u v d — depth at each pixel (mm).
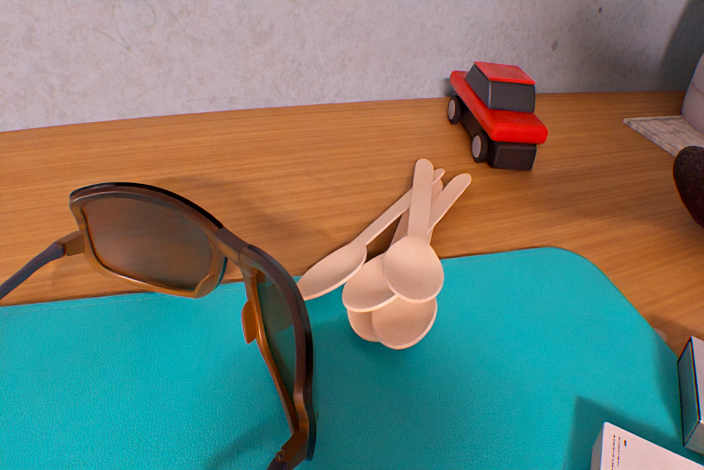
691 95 508
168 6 340
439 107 448
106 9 324
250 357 203
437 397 200
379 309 224
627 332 243
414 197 291
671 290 283
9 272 226
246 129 368
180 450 168
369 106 429
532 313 245
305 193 311
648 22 545
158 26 343
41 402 173
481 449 184
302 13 382
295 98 413
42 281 225
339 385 198
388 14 412
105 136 336
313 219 291
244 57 379
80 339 197
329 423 185
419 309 225
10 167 293
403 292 209
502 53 479
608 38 530
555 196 351
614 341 237
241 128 368
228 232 196
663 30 562
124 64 345
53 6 309
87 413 173
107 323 206
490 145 361
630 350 233
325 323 223
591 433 194
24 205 266
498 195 341
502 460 181
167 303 220
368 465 173
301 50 396
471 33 454
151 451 166
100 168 304
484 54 471
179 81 367
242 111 391
